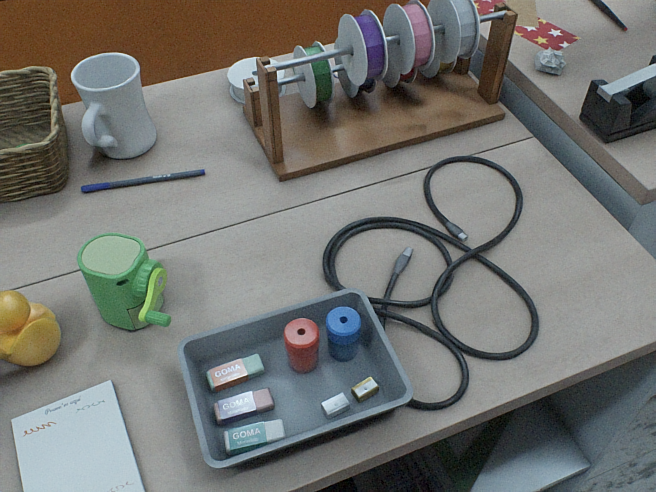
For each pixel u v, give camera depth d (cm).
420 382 66.5
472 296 73.8
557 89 92.1
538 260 77.4
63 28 182.3
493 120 94.7
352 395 65.3
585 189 85.5
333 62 106.0
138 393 65.9
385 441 62.3
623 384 87.8
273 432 61.3
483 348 69.2
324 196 85.0
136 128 87.7
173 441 62.4
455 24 80.9
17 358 64.5
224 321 71.8
